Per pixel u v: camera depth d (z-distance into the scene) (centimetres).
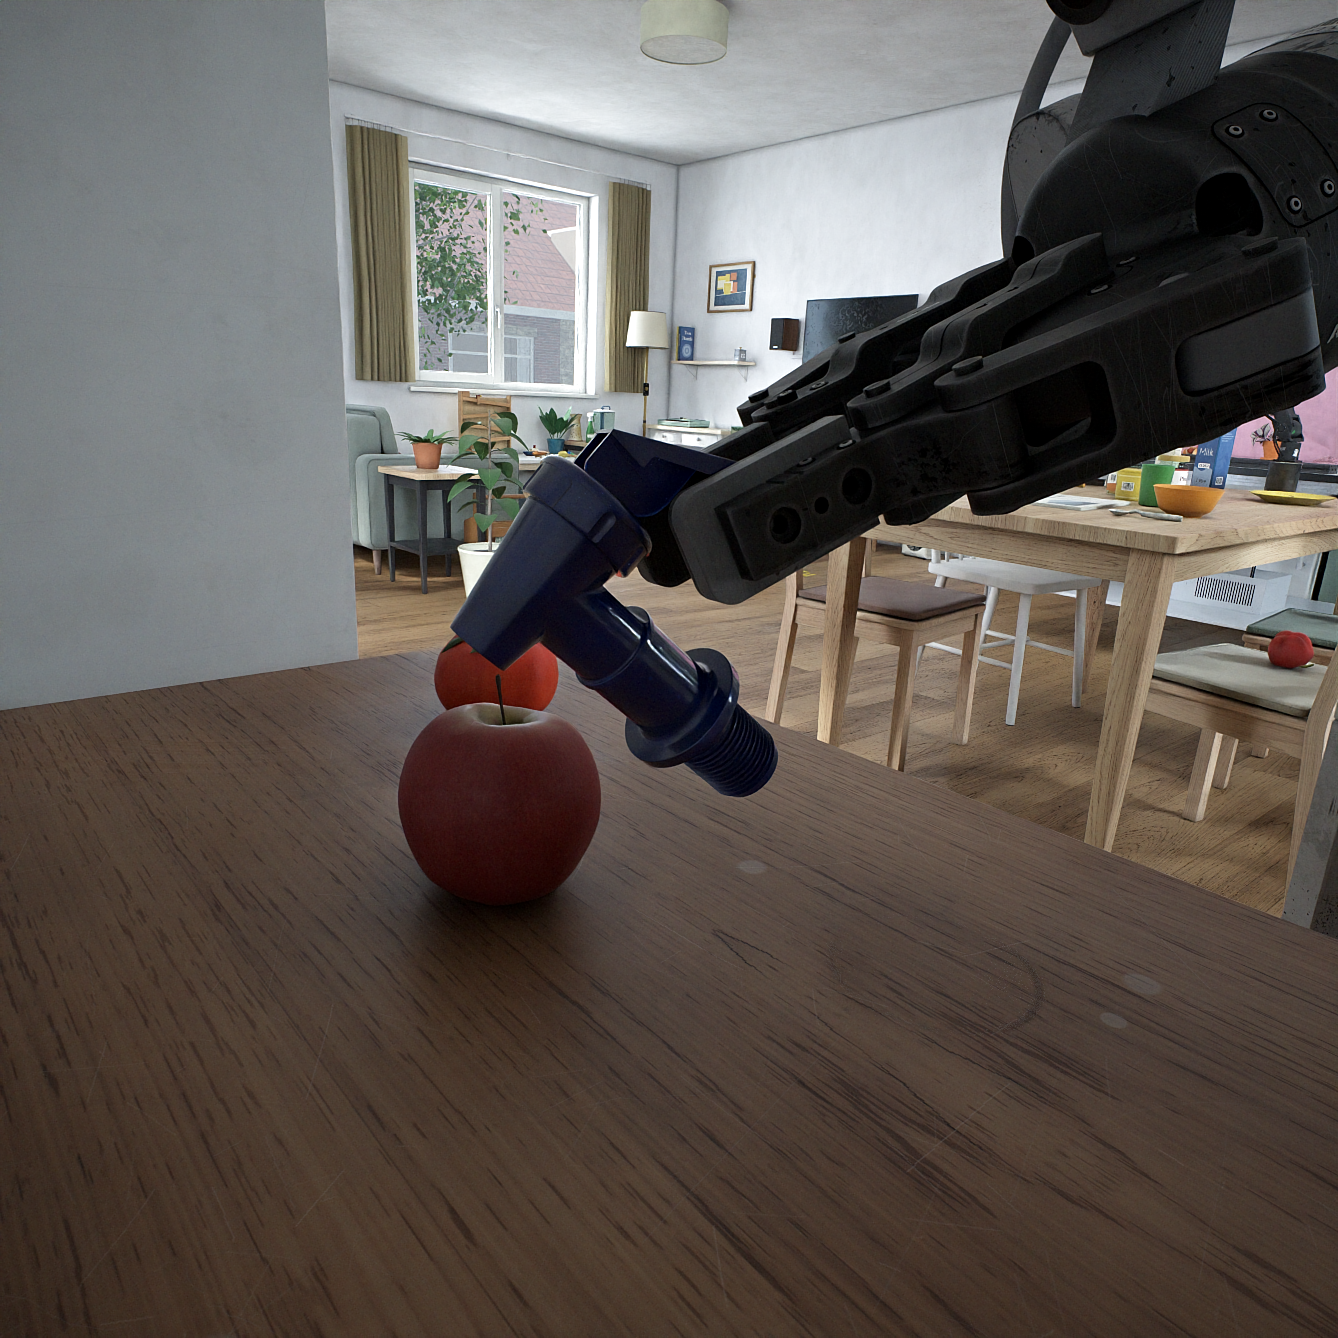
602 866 32.4
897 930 29.3
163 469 53.1
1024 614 295.0
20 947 26.4
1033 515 195.5
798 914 29.9
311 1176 19.3
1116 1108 22.2
